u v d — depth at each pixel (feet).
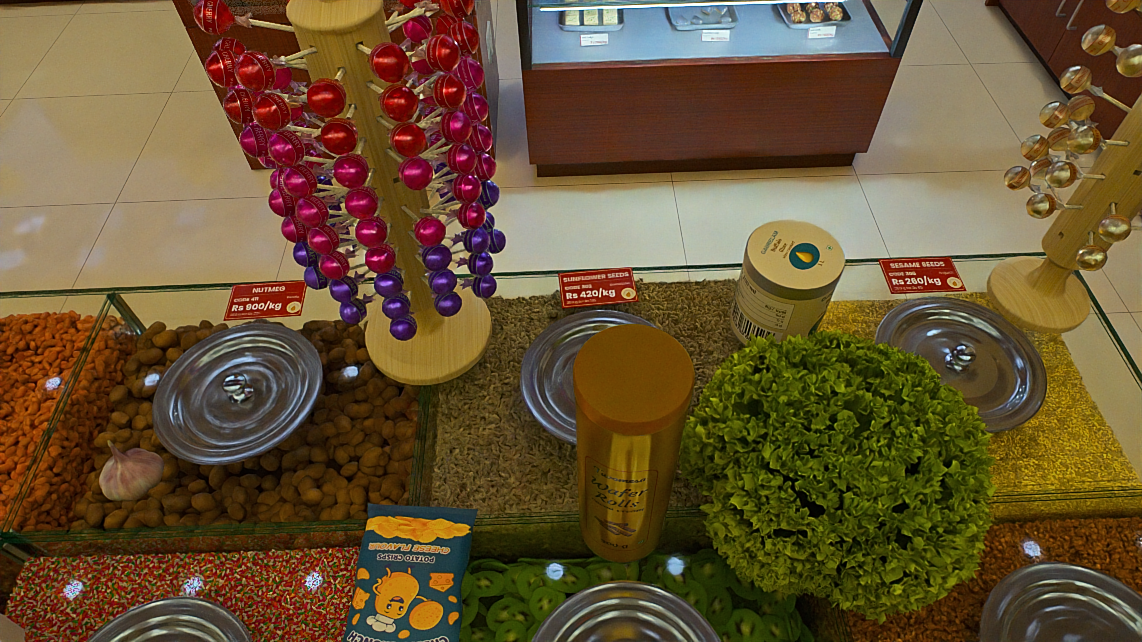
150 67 9.300
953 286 2.973
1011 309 2.849
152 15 10.089
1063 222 2.609
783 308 2.539
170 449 2.564
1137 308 6.644
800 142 7.495
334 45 1.769
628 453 1.714
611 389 1.655
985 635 2.144
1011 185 2.628
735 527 2.070
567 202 7.624
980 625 2.162
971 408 2.180
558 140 7.366
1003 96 8.634
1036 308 2.817
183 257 7.231
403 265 2.398
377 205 1.920
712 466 2.229
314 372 2.762
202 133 8.442
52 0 10.359
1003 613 2.181
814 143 7.512
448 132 1.909
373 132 1.983
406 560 2.187
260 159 2.110
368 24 1.775
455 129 1.902
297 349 2.828
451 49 1.737
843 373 2.142
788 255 2.542
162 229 7.479
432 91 1.840
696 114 7.176
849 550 2.044
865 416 2.155
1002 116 8.401
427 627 2.126
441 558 2.193
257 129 1.887
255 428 2.653
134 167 8.092
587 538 2.278
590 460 1.837
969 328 2.880
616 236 7.309
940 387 2.162
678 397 1.639
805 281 2.468
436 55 1.731
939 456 1.970
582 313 2.911
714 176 7.836
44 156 8.241
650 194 7.678
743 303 2.677
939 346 2.823
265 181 7.907
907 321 2.877
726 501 2.094
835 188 7.692
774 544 1.998
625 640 2.184
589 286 3.004
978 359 2.782
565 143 7.398
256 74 1.609
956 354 2.700
